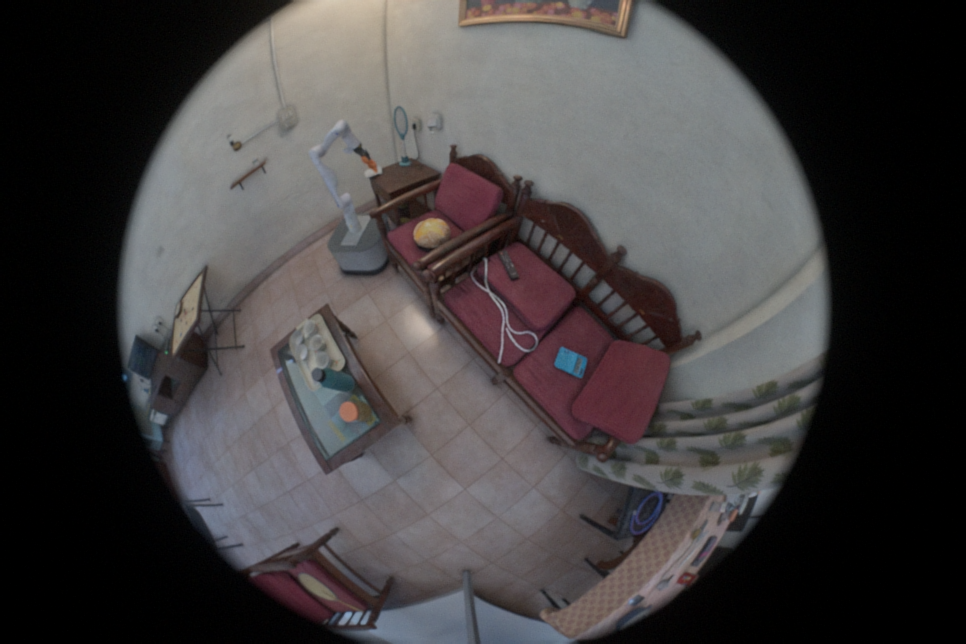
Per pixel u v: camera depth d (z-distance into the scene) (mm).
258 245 1247
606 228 768
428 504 875
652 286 672
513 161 911
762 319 236
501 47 431
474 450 1074
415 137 1327
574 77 397
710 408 423
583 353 933
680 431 499
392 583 425
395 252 1226
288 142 874
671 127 293
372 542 655
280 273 1548
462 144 1067
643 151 437
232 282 1167
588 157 623
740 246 292
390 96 1130
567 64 364
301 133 902
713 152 221
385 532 722
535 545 726
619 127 442
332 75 659
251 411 920
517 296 968
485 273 1024
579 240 866
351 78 785
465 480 976
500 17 266
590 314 1144
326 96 790
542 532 782
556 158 733
